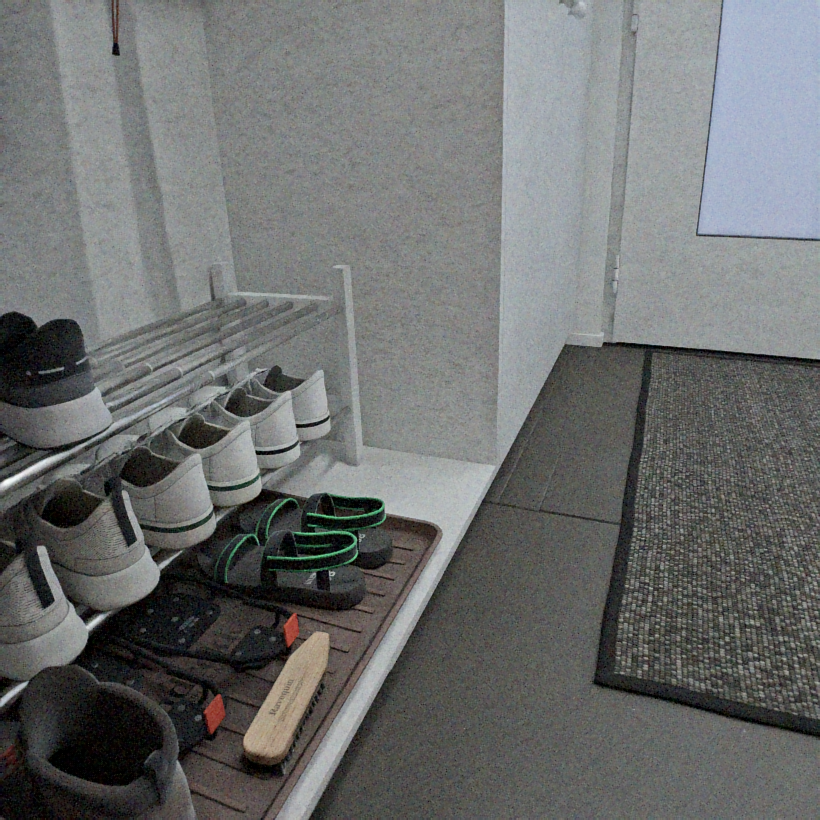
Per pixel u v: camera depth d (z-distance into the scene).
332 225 1.110
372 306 1.143
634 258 1.998
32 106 0.781
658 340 2.069
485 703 0.784
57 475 0.802
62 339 0.551
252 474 0.828
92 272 0.909
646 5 1.714
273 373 1.036
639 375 1.859
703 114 1.768
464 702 0.787
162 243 1.035
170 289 1.067
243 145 1.113
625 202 1.943
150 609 0.807
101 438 0.610
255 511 0.990
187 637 0.759
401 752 0.722
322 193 1.093
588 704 0.775
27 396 0.555
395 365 1.173
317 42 0.992
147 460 0.786
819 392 1.677
